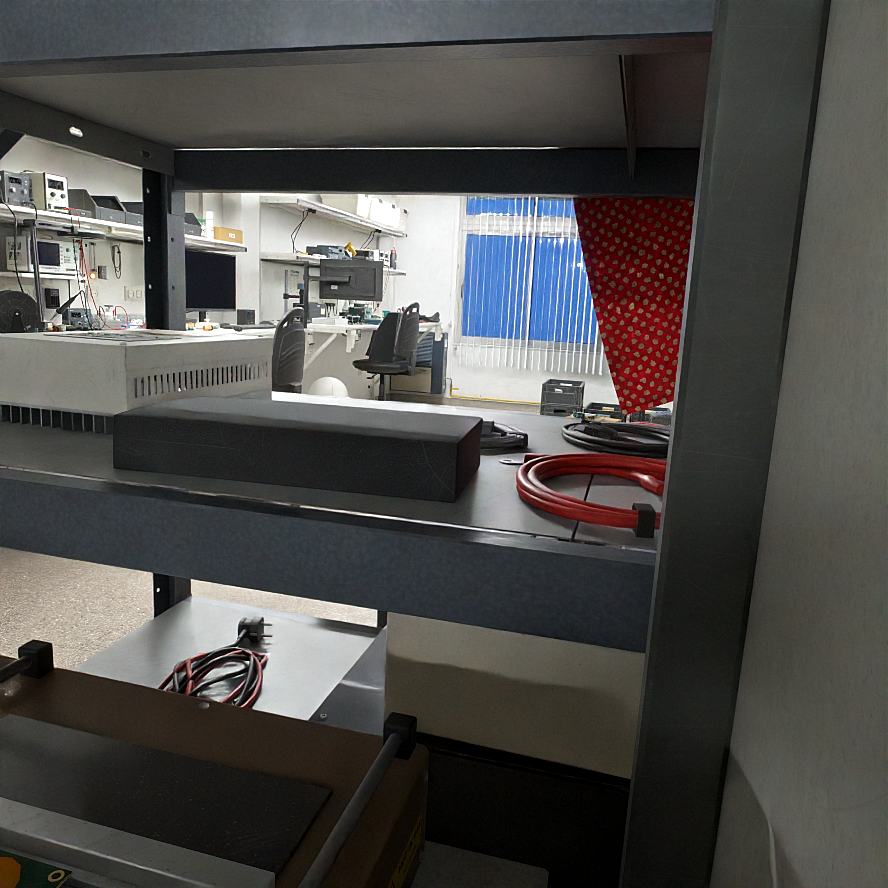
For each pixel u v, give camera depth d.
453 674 0.661
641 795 0.342
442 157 1.020
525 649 0.636
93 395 0.758
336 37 0.451
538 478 0.632
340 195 6.320
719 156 0.287
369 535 0.504
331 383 5.169
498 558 0.482
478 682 0.654
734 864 0.291
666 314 1.009
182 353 0.823
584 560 0.467
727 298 0.295
